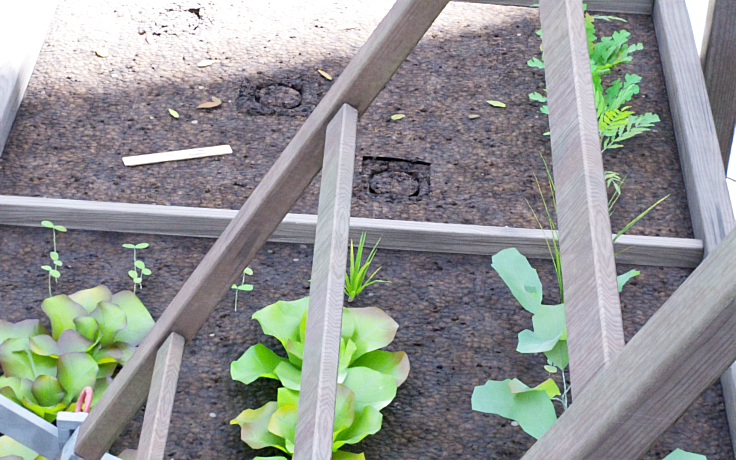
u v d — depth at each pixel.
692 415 1.997
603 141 2.443
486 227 2.224
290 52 2.583
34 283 2.128
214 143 2.389
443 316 2.115
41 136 2.382
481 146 2.409
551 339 1.932
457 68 2.581
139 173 2.324
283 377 1.931
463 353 2.065
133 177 2.315
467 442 1.938
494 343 2.083
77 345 1.987
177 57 2.555
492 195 2.323
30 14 2.566
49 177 2.306
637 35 2.691
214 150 2.369
